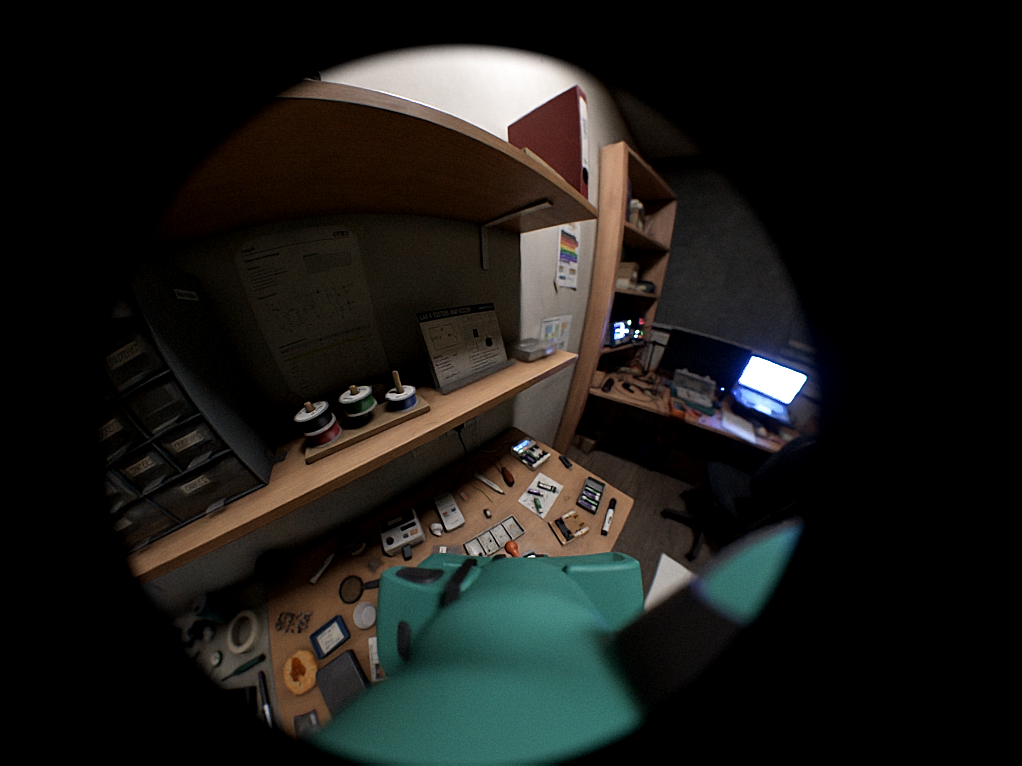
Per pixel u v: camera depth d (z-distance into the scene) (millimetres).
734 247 536
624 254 910
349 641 267
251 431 195
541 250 513
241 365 231
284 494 177
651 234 714
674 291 1011
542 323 682
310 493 184
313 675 190
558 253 564
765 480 342
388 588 86
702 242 690
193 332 120
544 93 219
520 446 698
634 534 920
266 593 331
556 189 199
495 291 486
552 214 293
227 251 152
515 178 181
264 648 219
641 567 754
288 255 209
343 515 499
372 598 350
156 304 71
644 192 608
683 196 622
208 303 150
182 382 99
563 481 582
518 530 469
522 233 430
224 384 164
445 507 533
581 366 1049
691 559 654
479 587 63
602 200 549
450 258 372
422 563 150
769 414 491
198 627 186
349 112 62
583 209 252
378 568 412
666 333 1206
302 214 183
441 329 343
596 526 439
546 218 317
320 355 311
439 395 341
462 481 634
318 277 252
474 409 297
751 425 583
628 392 1034
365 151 109
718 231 570
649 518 971
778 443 438
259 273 195
